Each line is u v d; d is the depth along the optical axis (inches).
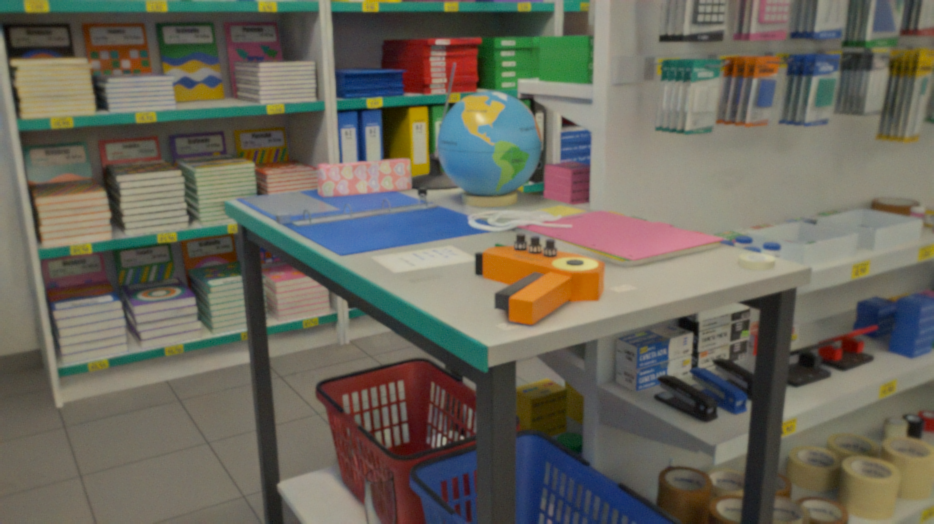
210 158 114.77
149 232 105.15
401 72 117.82
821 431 82.29
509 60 126.73
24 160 107.68
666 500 63.12
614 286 43.56
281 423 97.97
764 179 71.52
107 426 97.94
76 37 108.40
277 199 67.48
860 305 76.15
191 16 115.26
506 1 124.53
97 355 105.37
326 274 50.26
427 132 122.44
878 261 65.71
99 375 106.10
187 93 114.84
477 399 38.08
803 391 64.70
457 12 136.93
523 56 127.93
